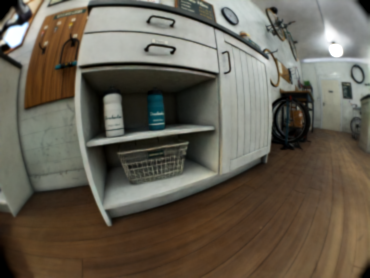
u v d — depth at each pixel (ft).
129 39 1.010
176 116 3.059
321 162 2.401
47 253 0.410
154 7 0.995
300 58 10.201
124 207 1.495
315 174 1.941
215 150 2.025
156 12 1.052
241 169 2.699
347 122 6.800
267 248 0.841
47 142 1.623
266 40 5.221
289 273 0.445
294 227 0.964
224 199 1.857
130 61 1.086
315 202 1.192
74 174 2.016
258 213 1.411
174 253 0.970
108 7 0.735
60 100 1.684
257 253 0.823
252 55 2.090
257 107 2.362
